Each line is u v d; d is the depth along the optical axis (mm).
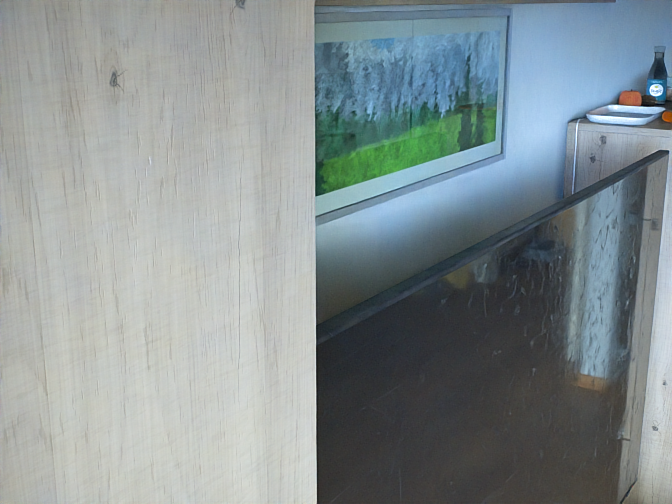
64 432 618
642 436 2455
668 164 2262
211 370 742
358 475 1060
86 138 597
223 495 781
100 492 655
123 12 608
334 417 994
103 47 598
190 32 664
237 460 790
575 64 2409
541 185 2327
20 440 587
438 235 1867
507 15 1938
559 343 1618
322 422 974
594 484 1966
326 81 1418
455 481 1308
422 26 1649
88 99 594
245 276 762
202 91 684
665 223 2297
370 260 1648
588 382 1811
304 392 865
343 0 1421
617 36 2679
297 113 790
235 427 781
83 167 598
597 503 2012
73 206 596
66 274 600
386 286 1713
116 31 605
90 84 593
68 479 627
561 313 1603
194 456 740
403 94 1627
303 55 785
